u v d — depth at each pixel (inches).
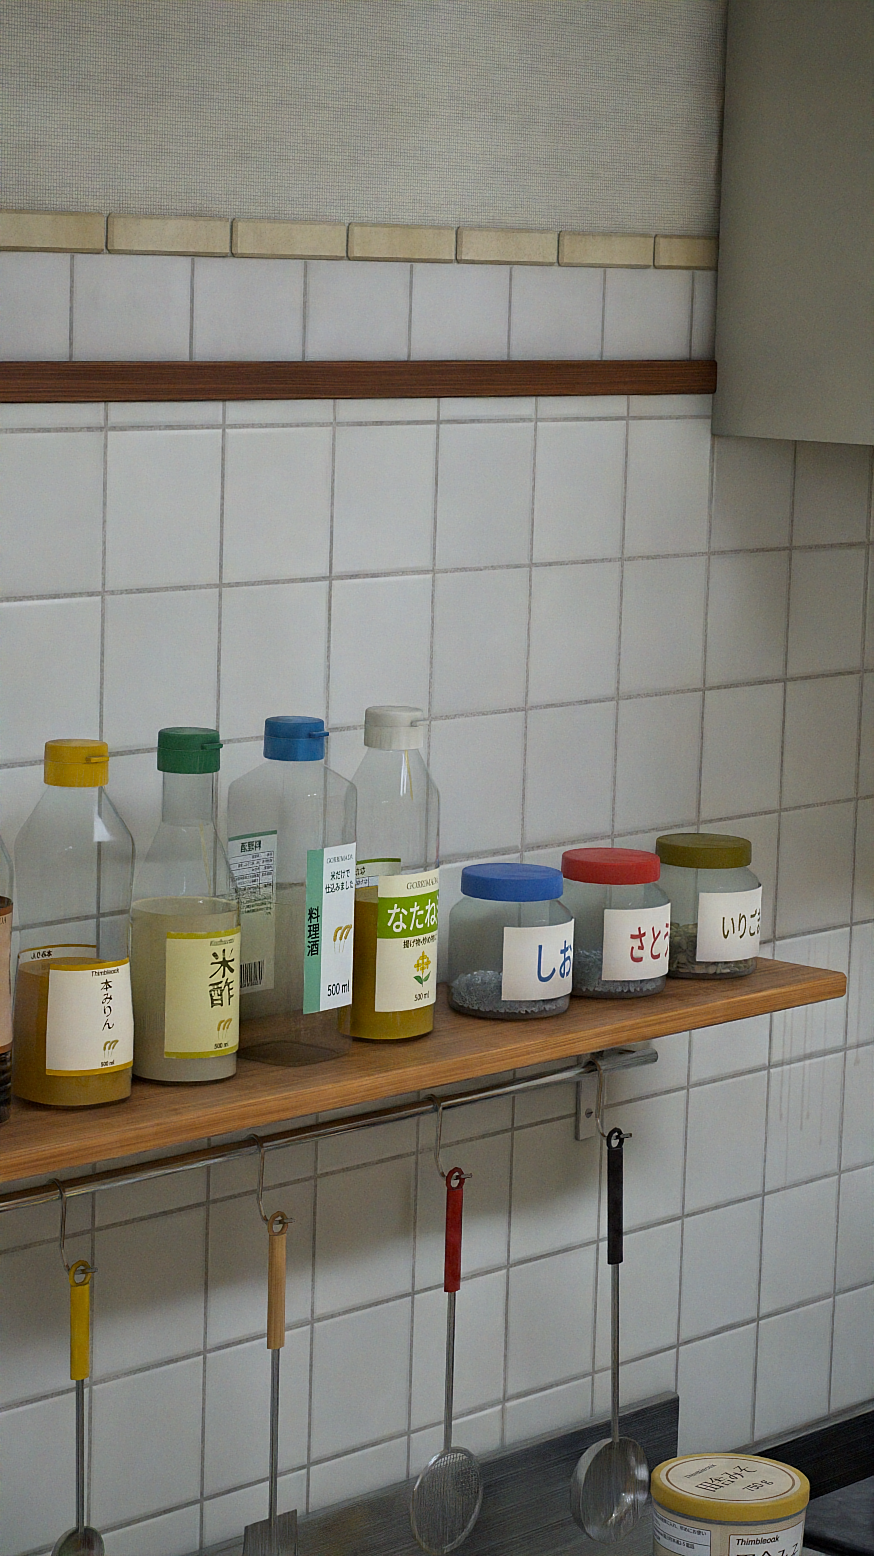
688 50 109.32
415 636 102.90
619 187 107.66
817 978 107.55
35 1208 94.52
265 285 97.19
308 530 99.16
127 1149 86.90
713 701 113.59
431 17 100.78
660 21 108.18
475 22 102.14
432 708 103.80
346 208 99.15
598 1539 109.43
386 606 101.85
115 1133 86.58
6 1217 93.80
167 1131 87.84
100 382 92.62
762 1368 119.80
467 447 103.61
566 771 108.61
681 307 110.51
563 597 107.56
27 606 91.88
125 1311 97.42
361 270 99.87
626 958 103.12
